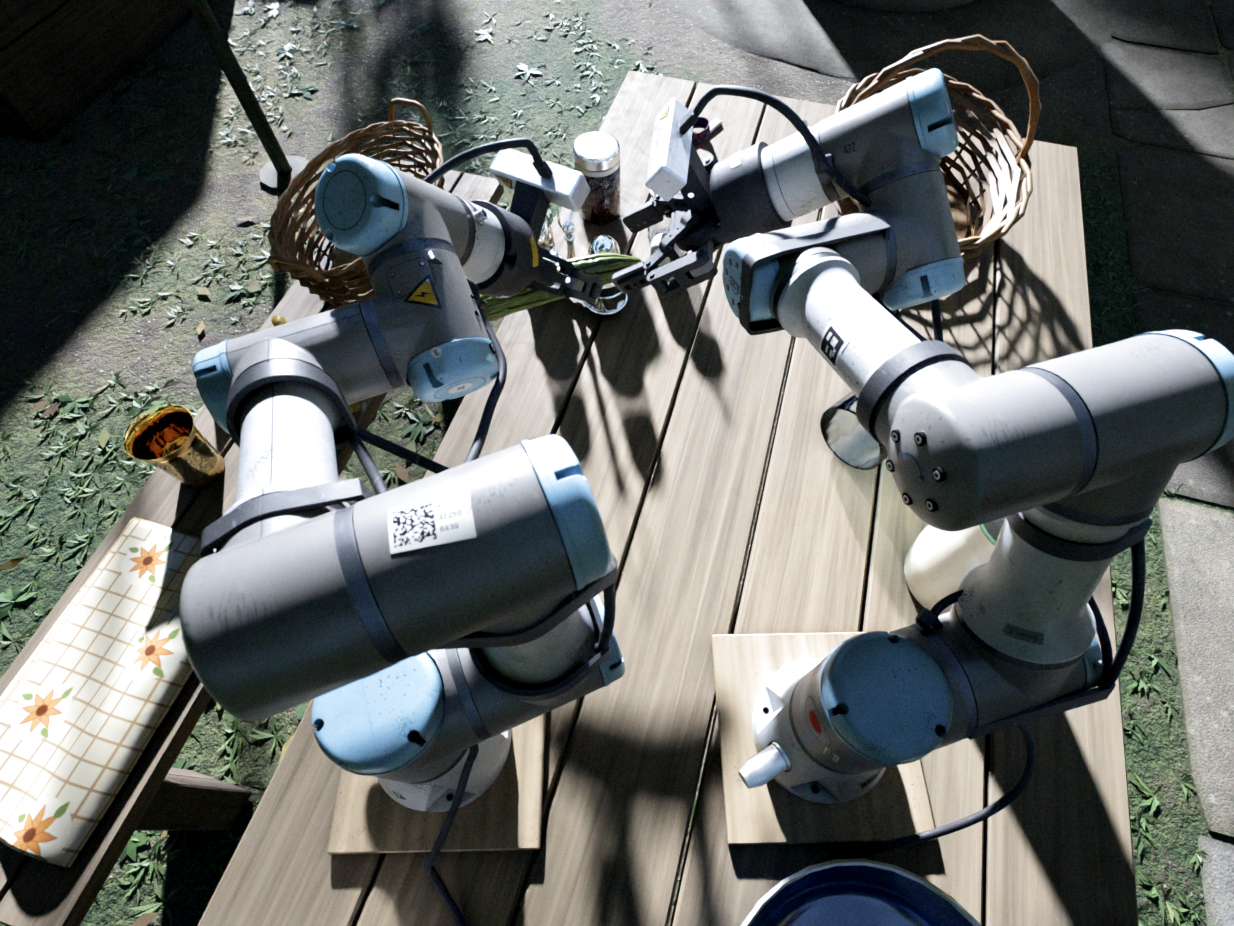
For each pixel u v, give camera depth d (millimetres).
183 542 1056
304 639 256
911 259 486
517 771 617
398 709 449
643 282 610
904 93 475
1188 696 1376
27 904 821
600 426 821
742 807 604
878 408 374
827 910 562
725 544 744
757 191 533
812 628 697
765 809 603
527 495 278
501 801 605
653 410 834
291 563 262
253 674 254
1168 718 1357
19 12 2093
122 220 2067
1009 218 881
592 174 923
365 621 262
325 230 431
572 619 406
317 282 1175
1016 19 2689
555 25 2647
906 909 553
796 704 545
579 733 644
